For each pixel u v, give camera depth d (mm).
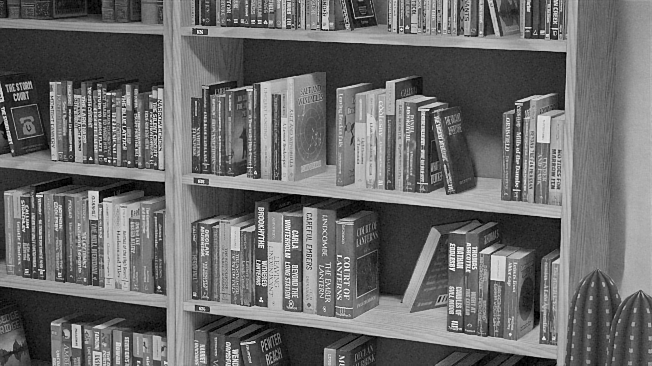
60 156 3610
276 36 3277
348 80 3533
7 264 3733
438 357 3538
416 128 3201
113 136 3531
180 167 3432
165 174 3452
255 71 3636
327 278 3342
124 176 3501
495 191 3246
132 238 3555
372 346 3460
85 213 3596
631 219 3301
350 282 3321
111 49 3803
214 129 3421
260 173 3387
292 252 3373
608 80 3218
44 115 3922
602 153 3220
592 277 1009
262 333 3537
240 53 3630
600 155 3208
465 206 3146
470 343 3186
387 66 3485
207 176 3414
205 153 3436
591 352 1004
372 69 3503
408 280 3542
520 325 3186
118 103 3509
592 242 3205
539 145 3086
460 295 3214
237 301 3454
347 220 3320
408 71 3464
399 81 3232
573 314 1018
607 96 3220
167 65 3407
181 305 3485
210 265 3473
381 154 3251
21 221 3683
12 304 4058
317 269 3353
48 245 3663
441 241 3294
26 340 4056
